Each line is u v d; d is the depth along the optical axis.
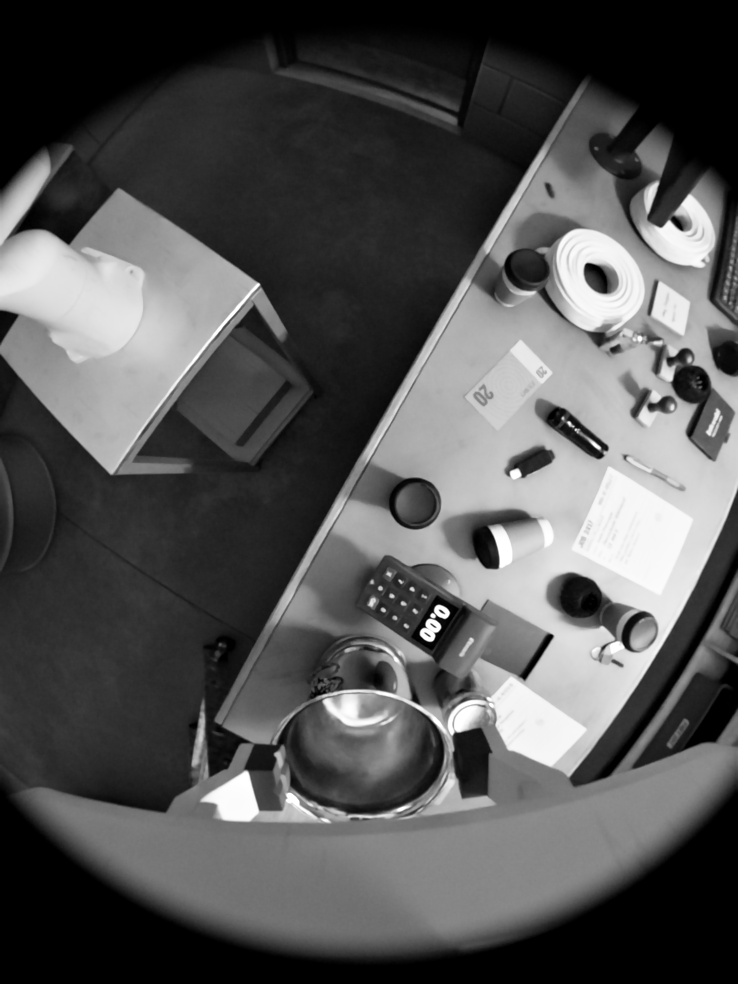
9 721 1.625
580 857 0.058
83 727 1.620
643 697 1.615
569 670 0.658
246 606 1.585
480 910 0.051
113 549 1.573
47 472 1.542
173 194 1.491
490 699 0.550
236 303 0.597
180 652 1.596
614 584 0.650
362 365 1.537
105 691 1.608
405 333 1.531
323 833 0.076
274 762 0.116
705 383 0.610
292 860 0.068
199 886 0.058
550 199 0.614
